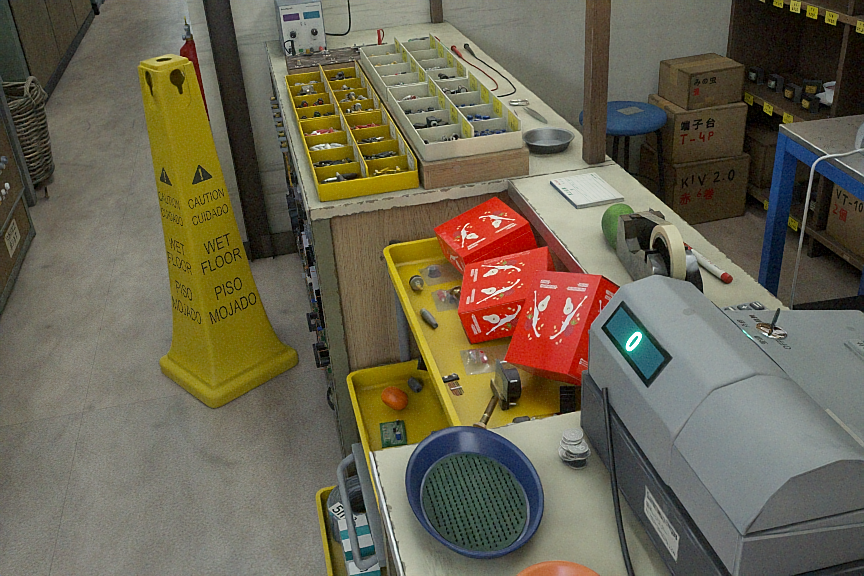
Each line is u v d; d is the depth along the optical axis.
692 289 0.907
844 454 0.657
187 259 2.308
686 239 1.413
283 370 2.532
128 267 3.210
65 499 2.122
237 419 2.357
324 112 2.087
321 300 1.750
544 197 1.597
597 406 0.935
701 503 0.728
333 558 1.745
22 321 2.909
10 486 2.178
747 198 3.372
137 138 4.519
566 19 3.037
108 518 2.054
